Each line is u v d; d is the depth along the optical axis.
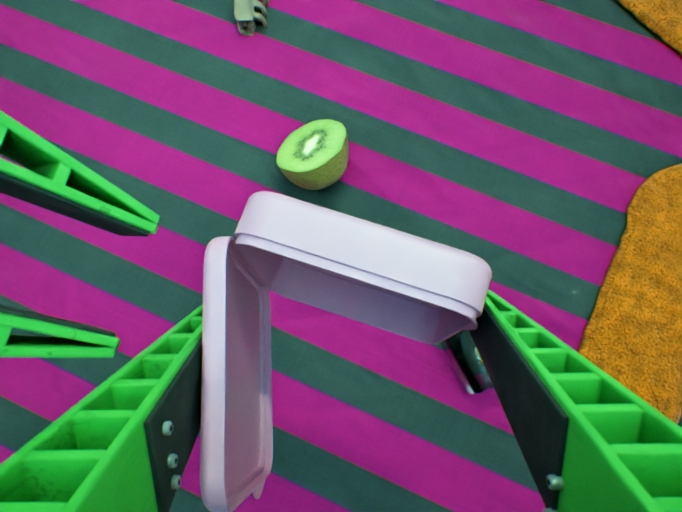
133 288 0.395
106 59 0.447
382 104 0.430
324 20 0.452
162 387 0.109
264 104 0.432
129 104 0.436
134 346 0.383
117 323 0.388
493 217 0.402
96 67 0.446
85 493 0.077
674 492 0.086
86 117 0.433
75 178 0.109
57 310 0.392
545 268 0.391
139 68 0.444
